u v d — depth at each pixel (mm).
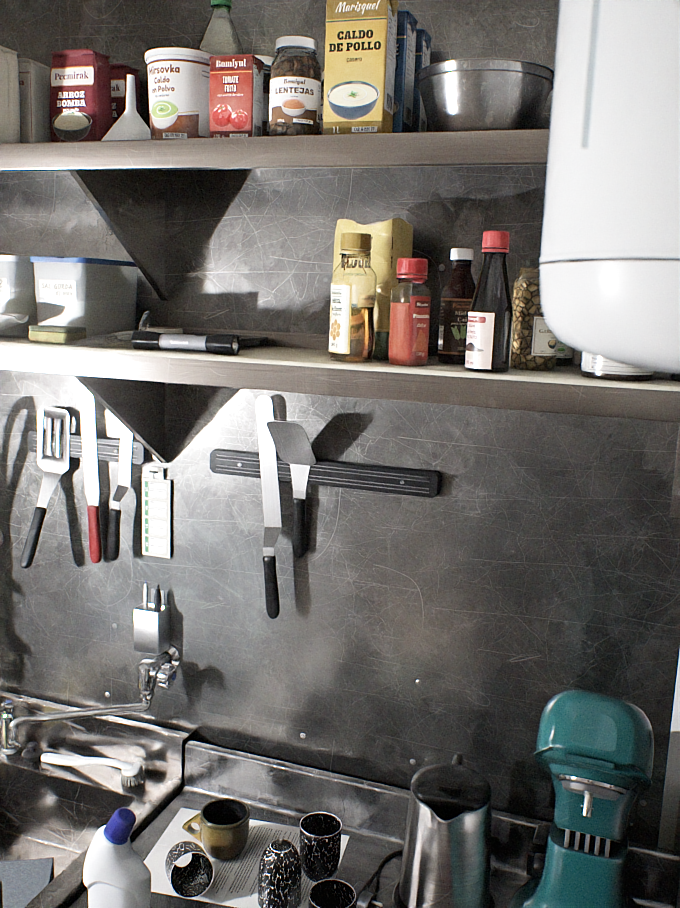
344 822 1654
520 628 1537
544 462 1478
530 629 1531
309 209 1548
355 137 1198
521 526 1508
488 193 1440
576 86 403
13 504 1876
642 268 372
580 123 400
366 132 1221
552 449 1470
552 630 1518
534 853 1534
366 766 1683
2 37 1706
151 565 1779
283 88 1243
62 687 1909
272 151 1241
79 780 1792
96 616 1847
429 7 1426
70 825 1812
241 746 1773
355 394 1256
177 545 1750
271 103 1263
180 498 1731
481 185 1442
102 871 1200
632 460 1429
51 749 1907
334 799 1655
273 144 1239
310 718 1709
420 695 1622
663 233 364
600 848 1337
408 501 1571
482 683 1577
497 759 1590
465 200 1454
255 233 1590
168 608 1770
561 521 1484
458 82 1195
